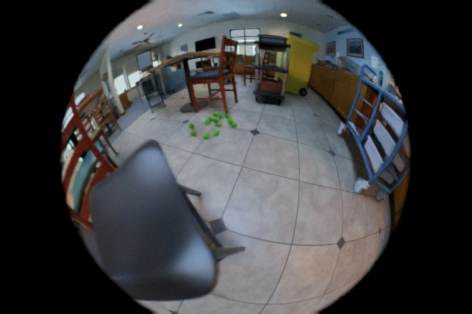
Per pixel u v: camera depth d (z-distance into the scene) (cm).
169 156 81.3
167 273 5.7
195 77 92.3
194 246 9.3
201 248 9.2
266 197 58.3
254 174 68.8
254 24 199.8
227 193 61.0
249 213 52.9
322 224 42.3
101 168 21.3
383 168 20.3
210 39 284.0
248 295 20.9
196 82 97.9
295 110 132.1
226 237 44.6
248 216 51.8
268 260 35.0
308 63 128.3
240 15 154.2
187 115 127.3
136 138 105.1
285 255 35.4
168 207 14.4
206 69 205.9
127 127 134.9
